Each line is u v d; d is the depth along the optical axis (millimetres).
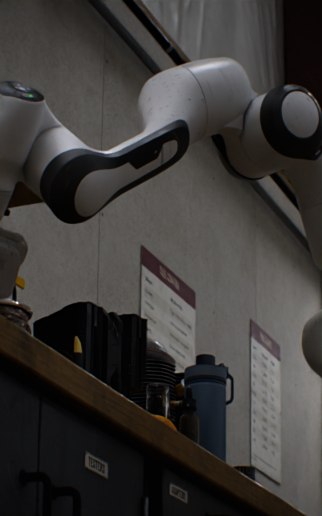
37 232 3693
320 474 5637
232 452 4787
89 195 2197
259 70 6365
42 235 3717
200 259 4705
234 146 2464
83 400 2071
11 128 2183
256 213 5258
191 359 4537
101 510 2136
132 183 2267
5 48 3636
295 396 5450
